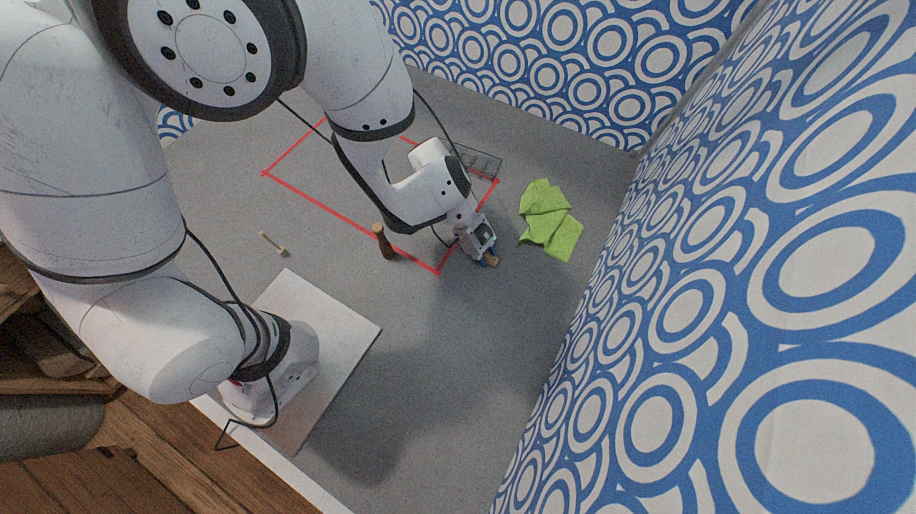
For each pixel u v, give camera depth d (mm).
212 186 844
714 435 202
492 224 800
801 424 157
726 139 419
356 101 300
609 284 576
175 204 279
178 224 286
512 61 871
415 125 948
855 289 166
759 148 329
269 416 591
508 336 678
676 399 253
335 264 748
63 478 906
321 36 244
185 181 851
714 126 485
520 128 947
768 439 169
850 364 150
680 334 293
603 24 690
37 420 1031
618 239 679
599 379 408
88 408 1190
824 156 235
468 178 554
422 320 692
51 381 1046
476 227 668
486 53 892
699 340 264
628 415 304
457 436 596
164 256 282
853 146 214
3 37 156
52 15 173
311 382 625
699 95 658
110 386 1210
